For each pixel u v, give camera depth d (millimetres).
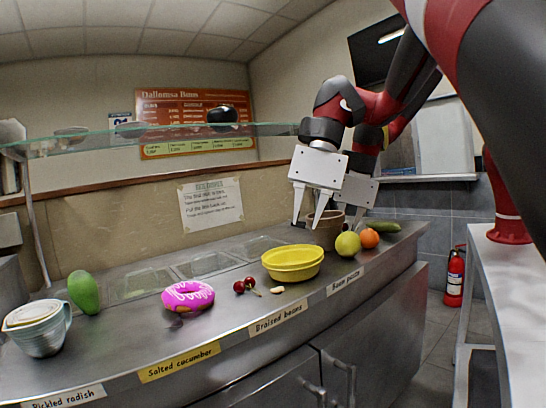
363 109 572
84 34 1849
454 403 722
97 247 737
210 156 3213
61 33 1686
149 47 2491
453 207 1676
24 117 1892
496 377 666
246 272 626
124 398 314
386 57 1796
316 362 501
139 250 823
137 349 331
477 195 1515
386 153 4893
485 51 74
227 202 1025
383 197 2173
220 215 1008
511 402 199
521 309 368
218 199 1002
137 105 2629
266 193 1138
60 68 2072
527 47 55
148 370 295
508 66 65
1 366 230
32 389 207
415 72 435
